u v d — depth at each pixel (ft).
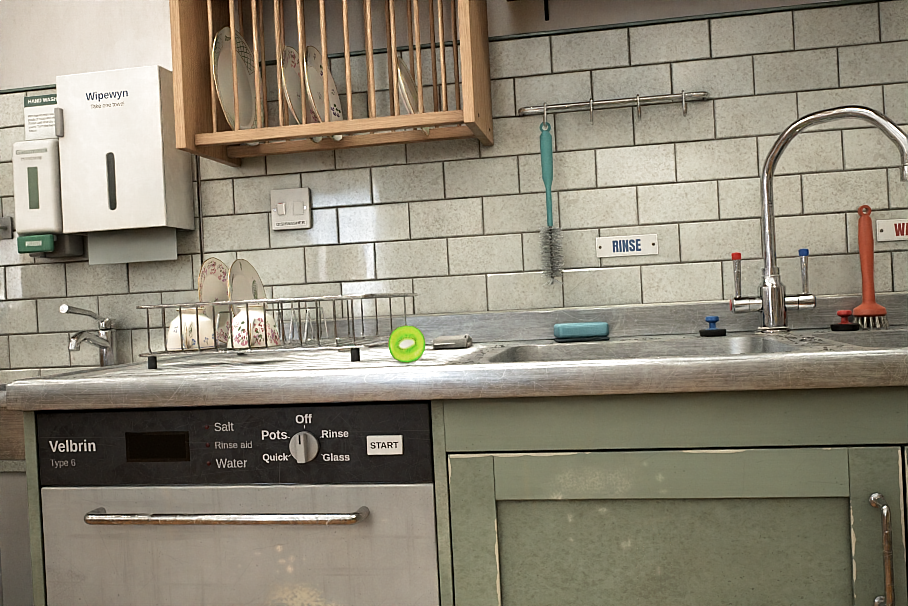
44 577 4.079
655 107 5.411
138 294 6.079
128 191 5.638
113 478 3.996
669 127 5.397
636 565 3.589
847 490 3.409
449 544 3.708
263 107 5.681
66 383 3.928
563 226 5.527
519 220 5.579
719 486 3.499
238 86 5.529
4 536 6.334
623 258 5.458
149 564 3.968
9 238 6.238
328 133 5.098
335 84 5.795
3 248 6.272
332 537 3.804
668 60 5.394
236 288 5.024
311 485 3.825
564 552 3.643
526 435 3.641
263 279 5.904
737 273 5.044
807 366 3.339
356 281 5.792
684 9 5.405
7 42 6.285
